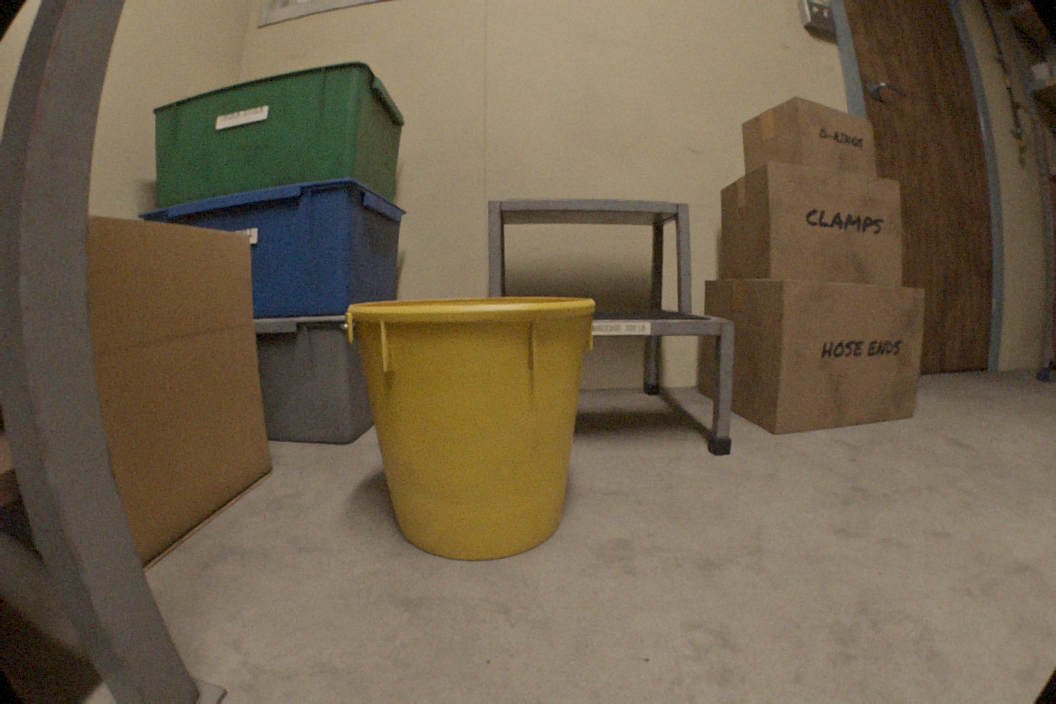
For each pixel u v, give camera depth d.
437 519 0.439
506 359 0.398
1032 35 0.909
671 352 1.231
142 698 0.161
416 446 0.421
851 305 0.773
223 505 0.520
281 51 1.080
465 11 1.078
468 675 0.289
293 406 0.781
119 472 0.336
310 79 0.688
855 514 0.472
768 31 1.082
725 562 0.420
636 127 1.137
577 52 1.102
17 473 0.138
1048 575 0.226
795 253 0.809
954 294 1.214
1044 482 0.400
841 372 0.792
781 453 0.707
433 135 1.136
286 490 0.594
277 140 0.712
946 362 1.252
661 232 1.061
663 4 1.075
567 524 0.525
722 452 0.717
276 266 0.745
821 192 0.784
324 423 0.787
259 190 0.700
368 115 0.773
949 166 1.141
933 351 1.245
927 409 0.872
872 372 0.799
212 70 0.946
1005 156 1.118
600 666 0.297
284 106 0.697
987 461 0.532
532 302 0.627
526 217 0.966
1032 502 0.366
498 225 0.881
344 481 0.639
